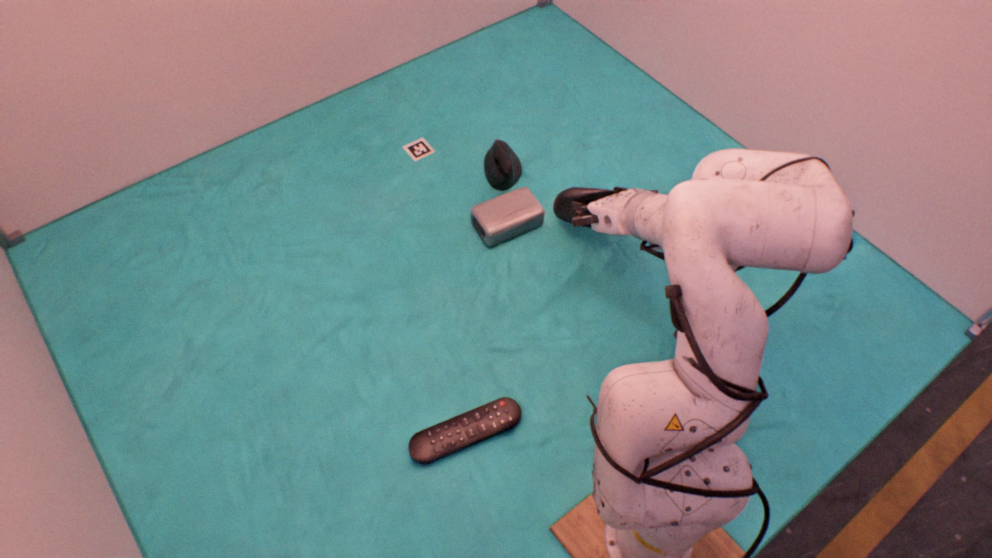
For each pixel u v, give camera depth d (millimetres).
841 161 1306
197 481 1038
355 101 1533
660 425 674
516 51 1651
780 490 1056
